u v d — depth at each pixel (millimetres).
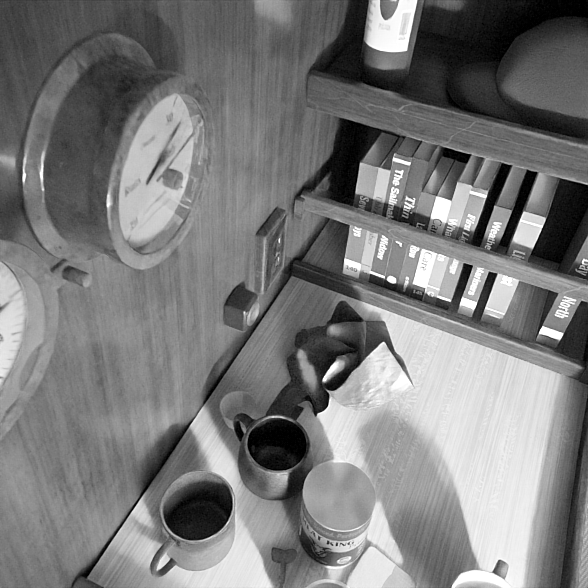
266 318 1202
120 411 800
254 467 904
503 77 987
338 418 1061
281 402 1044
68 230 549
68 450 719
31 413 631
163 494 868
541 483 1009
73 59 516
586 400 1123
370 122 1002
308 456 922
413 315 1210
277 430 993
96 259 640
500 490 995
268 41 839
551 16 1092
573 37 934
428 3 1153
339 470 884
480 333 1170
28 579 742
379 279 1270
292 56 927
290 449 999
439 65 1099
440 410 1086
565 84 926
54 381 647
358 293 1234
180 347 901
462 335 1191
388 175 1116
